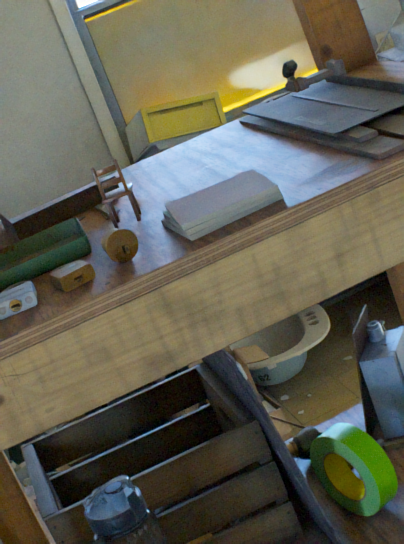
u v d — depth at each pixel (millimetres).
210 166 1360
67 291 1081
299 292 1091
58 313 1028
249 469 1536
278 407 3621
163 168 1451
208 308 1068
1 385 1028
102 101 4190
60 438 1581
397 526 1382
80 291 1067
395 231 1106
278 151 1302
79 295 1055
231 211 1092
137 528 1159
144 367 1063
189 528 1390
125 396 4068
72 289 1083
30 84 4114
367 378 1570
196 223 1087
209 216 1088
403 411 1574
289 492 1567
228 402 1461
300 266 1085
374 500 1392
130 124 4116
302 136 1305
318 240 1085
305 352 4019
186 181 1332
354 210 1088
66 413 1052
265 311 1086
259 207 1102
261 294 1080
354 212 1089
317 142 1264
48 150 4191
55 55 4116
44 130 4169
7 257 1270
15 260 1272
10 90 4098
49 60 4114
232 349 4223
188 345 1071
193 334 1070
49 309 1049
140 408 1605
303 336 4160
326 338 4362
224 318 1075
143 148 4016
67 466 3894
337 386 3930
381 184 1090
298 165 1207
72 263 1109
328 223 1083
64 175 4230
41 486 1426
